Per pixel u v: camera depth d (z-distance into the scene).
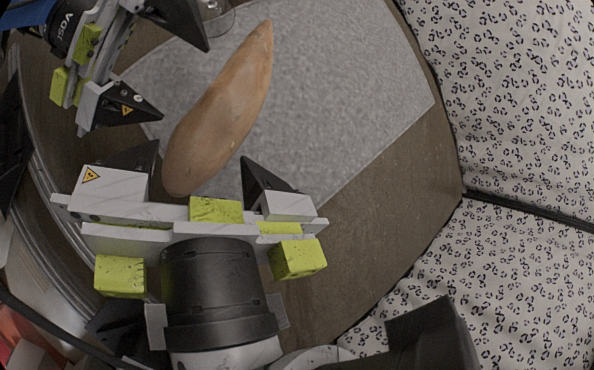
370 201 0.432
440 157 0.513
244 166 0.181
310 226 0.166
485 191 0.531
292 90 0.323
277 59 0.303
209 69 0.267
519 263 0.311
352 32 0.341
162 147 0.264
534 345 0.137
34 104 0.126
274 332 0.079
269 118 0.319
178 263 0.078
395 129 0.421
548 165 0.263
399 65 0.399
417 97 0.436
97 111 0.107
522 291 0.253
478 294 0.346
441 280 0.449
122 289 0.070
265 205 0.138
